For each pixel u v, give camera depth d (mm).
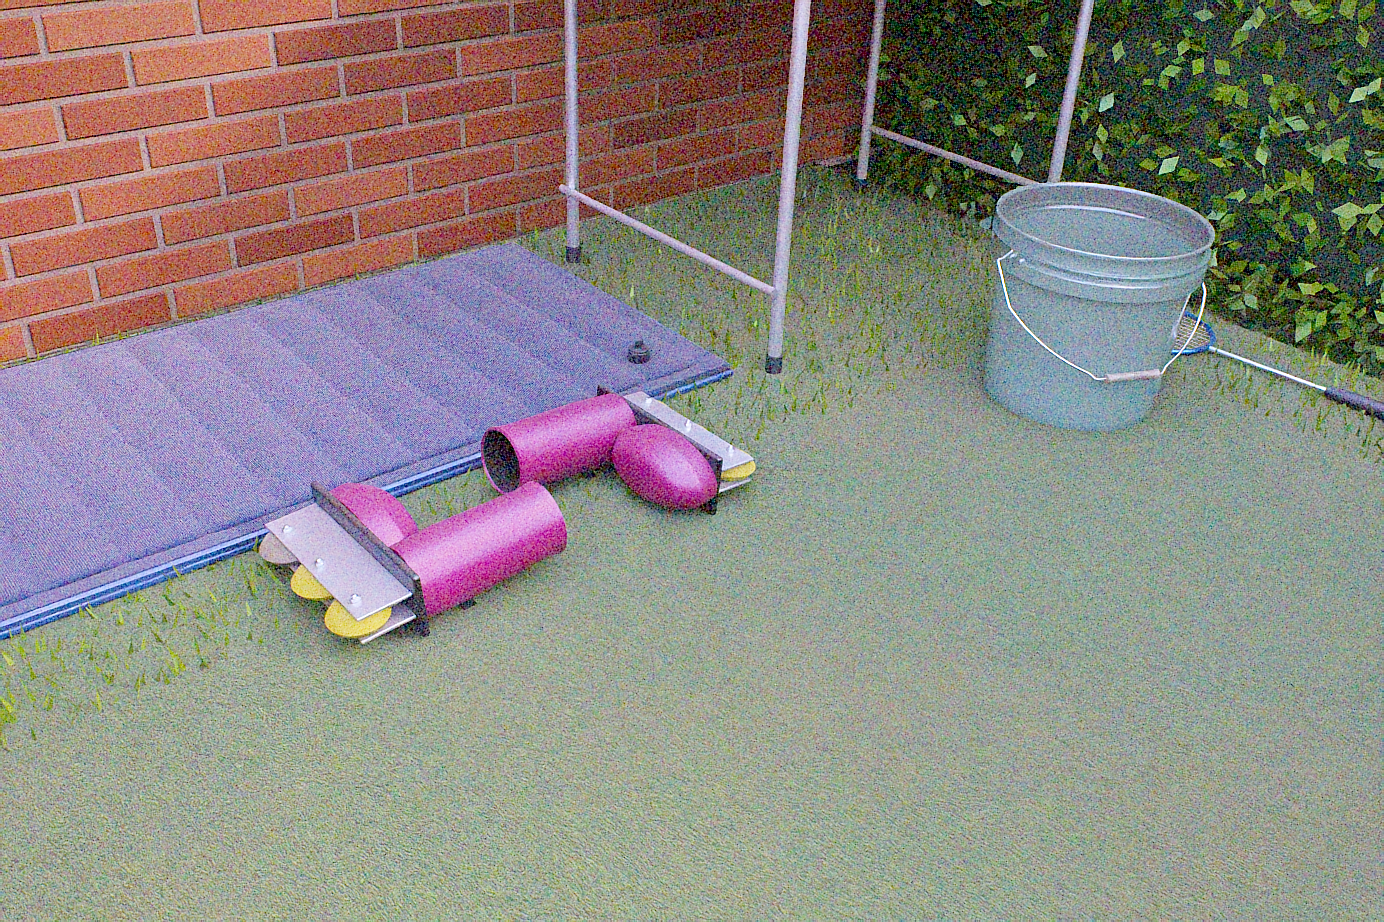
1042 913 1155
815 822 1237
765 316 2212
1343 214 2132
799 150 2873
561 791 1258
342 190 2192
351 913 1125
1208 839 1238
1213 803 1279
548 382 1916
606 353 2011
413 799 1241
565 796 1252
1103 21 2384
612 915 1135
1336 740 1364
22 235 1895
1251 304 2314
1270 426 1949
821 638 1475
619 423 1725
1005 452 1851
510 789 1257
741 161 2770
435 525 1471
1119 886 1185
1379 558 1659
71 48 1828
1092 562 1625
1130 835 1239
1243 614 1545
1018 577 1591
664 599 1525
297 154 2113
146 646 1416
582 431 1687
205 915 1117
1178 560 1637
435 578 1426
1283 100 2143
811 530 1661
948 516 1702
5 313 1921
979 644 1477
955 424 1915
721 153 2723
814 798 1263
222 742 1296
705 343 2114
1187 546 1665
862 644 1468
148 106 1929
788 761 1305
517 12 2266
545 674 1403
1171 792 1289
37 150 1859
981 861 1204
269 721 1324
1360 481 1822
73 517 1571
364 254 2271
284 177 2115
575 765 1288
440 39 2192
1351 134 2122
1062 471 1812
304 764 1274
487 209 2401
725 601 1526
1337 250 2197
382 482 1676
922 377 2041
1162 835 1240
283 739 1303
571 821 1225
